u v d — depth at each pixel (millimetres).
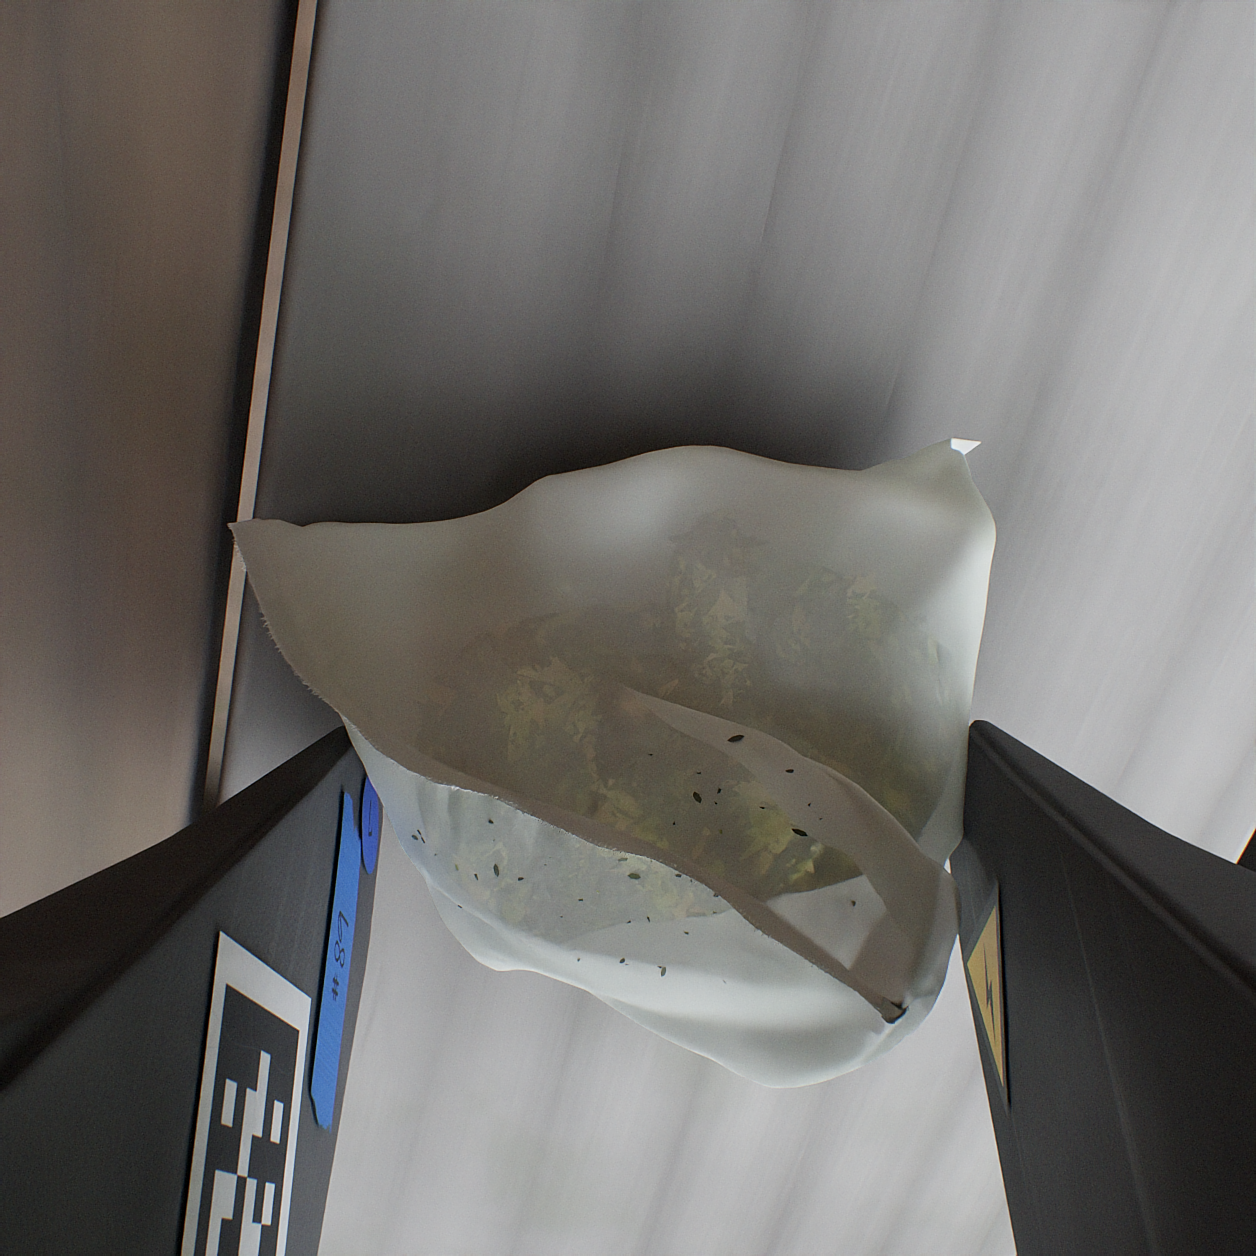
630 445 136
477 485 137
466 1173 184
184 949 92
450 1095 177
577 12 117
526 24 117
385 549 133
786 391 133
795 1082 122
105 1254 82
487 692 124
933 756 131
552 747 121
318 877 123
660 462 125
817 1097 179
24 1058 72
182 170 122
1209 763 156
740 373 132
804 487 122
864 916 113
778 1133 182
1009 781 120
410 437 135
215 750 940
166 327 129
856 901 113
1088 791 114
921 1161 185
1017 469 138
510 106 120
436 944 165
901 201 125
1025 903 117
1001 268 128
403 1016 170
